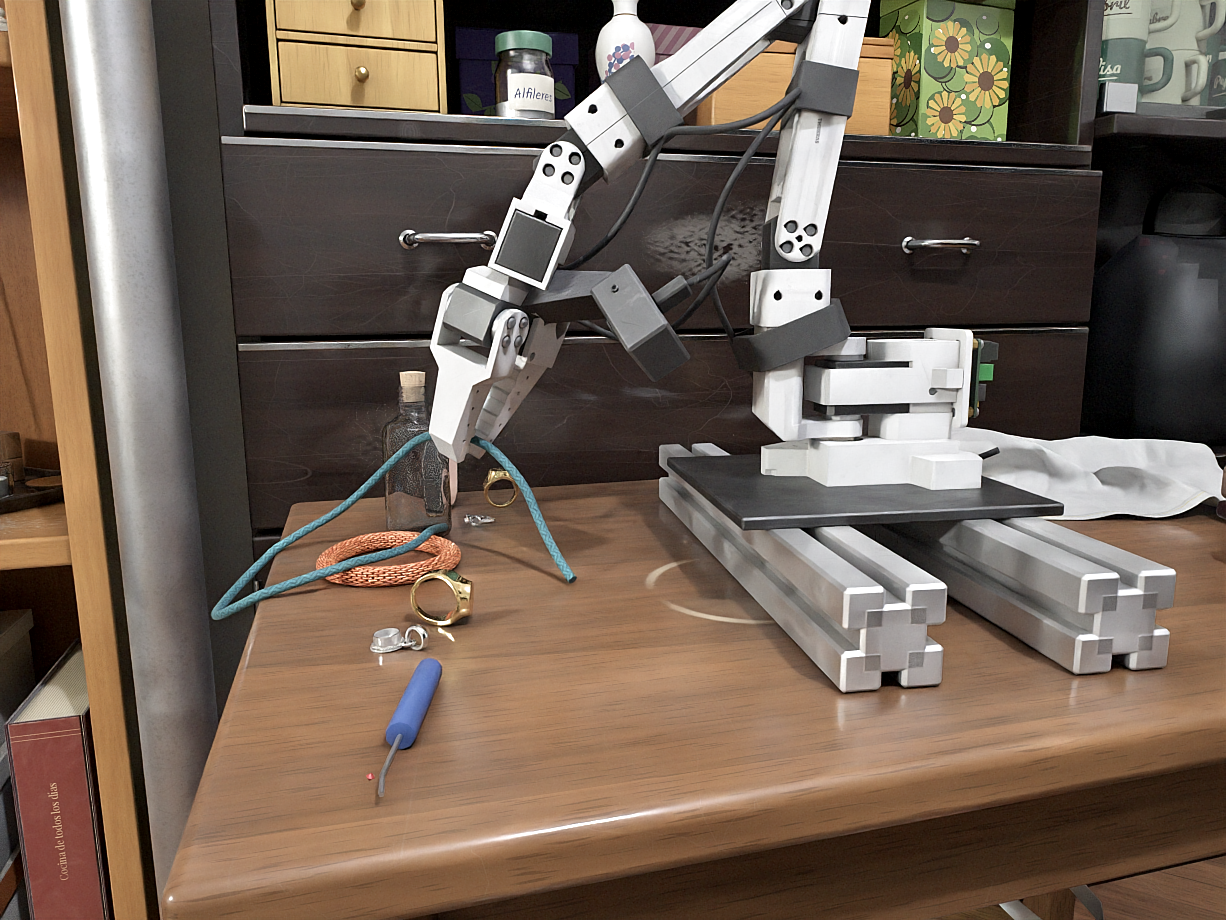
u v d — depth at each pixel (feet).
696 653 1.182
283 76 2.228
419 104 2.343
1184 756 0.995
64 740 2.511
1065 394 2.970
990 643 1.209
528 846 0.790
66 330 2.174
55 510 2.600
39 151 2.095
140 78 1.976
